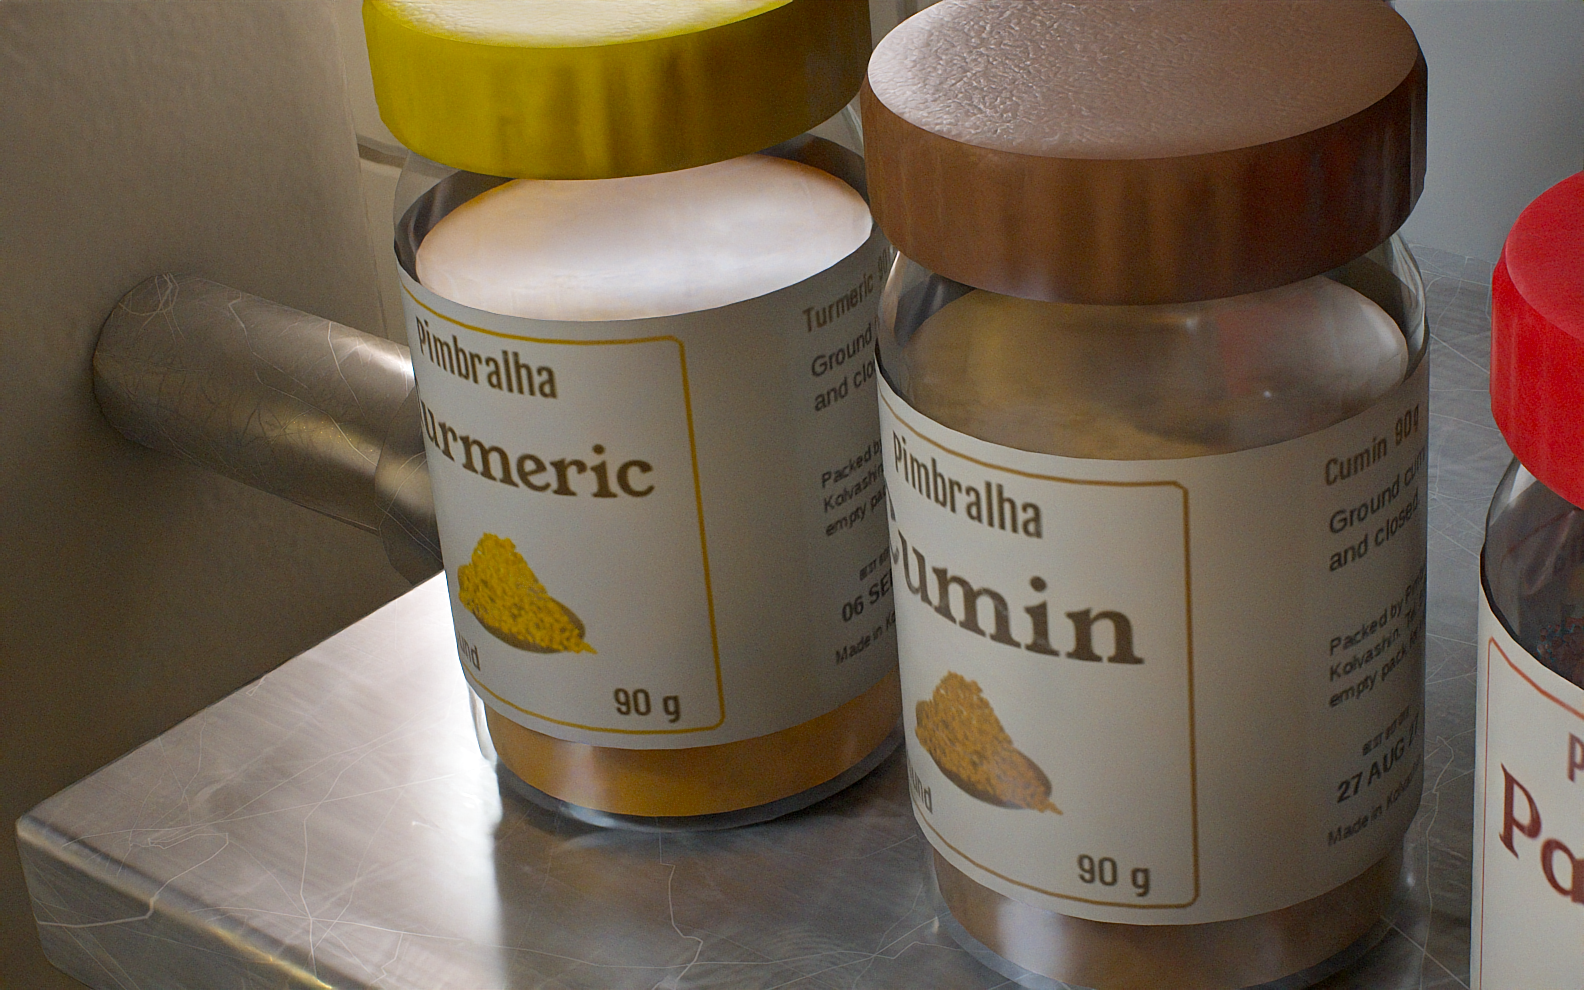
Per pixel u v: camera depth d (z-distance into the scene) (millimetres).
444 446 385
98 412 573
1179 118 316
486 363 371
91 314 565
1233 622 333
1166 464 323
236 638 613
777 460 375
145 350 560
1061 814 348
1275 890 351
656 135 352
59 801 418
